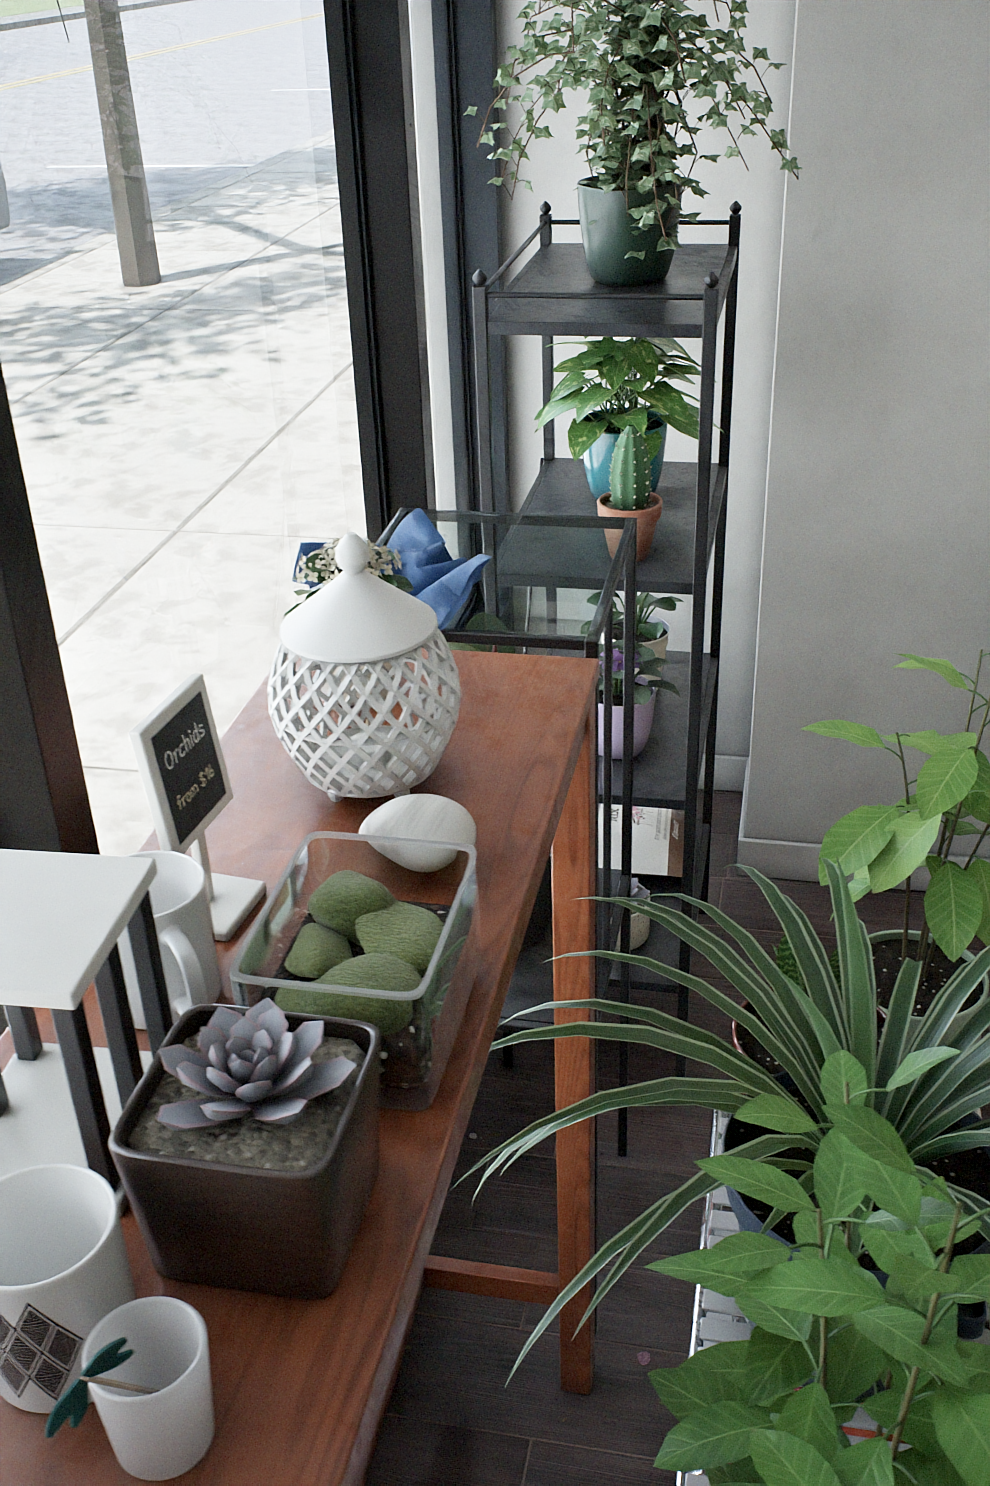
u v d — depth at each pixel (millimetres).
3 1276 777
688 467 2454
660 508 2076
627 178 1944
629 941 2145
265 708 1409
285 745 1221
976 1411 686
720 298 1981
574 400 2219
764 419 2895
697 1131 2405
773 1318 858
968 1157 1383
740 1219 1330
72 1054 807
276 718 1206
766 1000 1375
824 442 2560
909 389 2486
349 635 1158
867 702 2790
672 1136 2398
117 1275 740
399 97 2092
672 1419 1950
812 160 2340
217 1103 778
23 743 1196
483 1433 1942
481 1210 2276
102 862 884
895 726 2803
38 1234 785
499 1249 2208
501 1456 1913
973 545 2596
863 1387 860
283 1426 737
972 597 2644
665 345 2230
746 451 2934
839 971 1569
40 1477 718
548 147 2726
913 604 2674
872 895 2956
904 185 2331
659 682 2294
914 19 2214
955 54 2226
